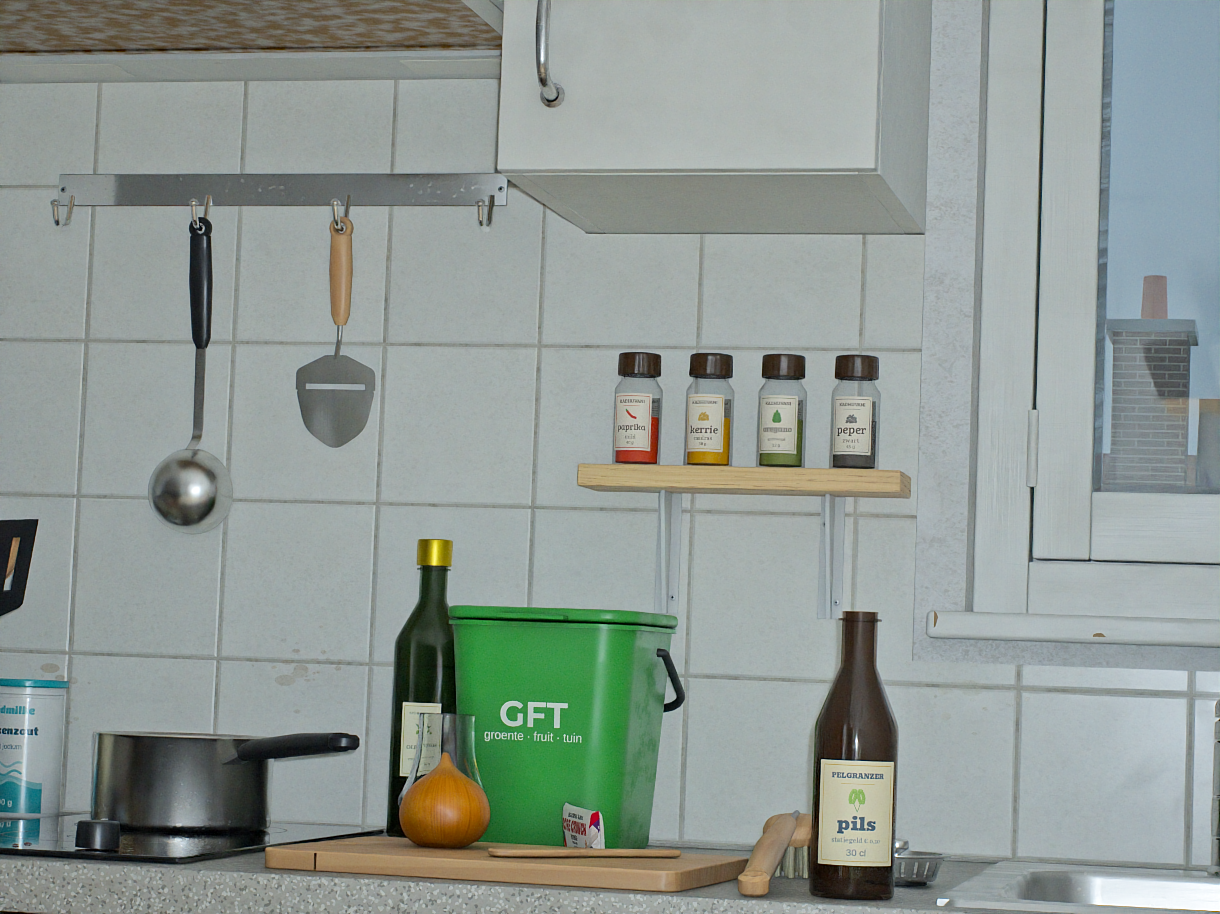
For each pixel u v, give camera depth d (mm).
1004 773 2563
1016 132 2676
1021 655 2576
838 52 2321
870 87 2312
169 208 2784
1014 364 2659
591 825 2308
